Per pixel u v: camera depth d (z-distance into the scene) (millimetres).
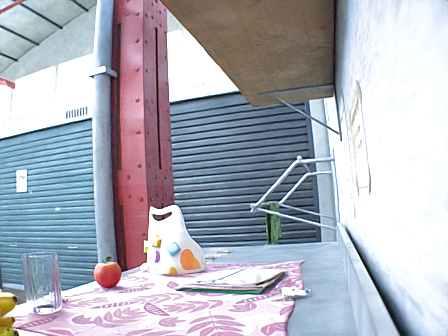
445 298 160
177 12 600
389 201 328
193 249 882
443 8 125
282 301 556
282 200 3021
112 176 1661
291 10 613
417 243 223
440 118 157
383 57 275
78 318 503
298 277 726
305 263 890
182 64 12111
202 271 888
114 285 719
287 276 747
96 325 471
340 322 428
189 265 870
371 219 483
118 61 1716
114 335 430
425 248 202
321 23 665
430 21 146
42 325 457
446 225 160
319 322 439
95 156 1584
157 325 473
